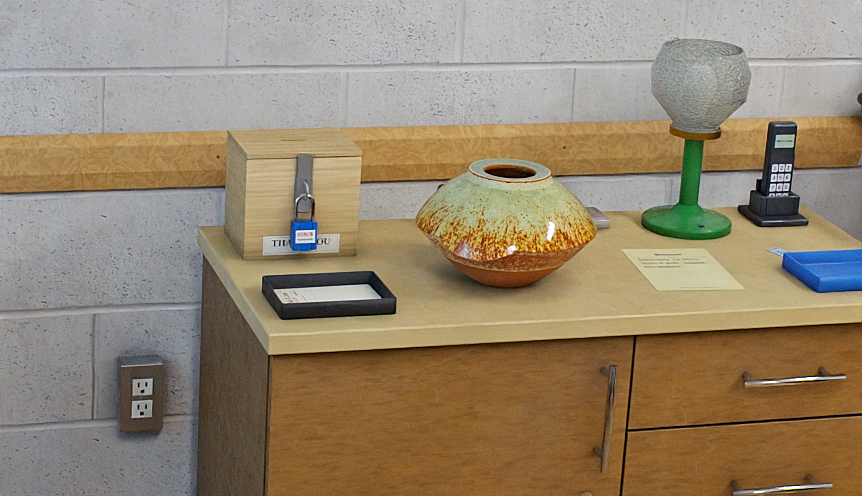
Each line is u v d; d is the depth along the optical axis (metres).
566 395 3.140
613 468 3.203
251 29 3.424
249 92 3.456
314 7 3.444
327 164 3.239
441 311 3.077
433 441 3.098
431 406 3.079
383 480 3.093
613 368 3.099
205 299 3.409
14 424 3.512
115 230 3.461
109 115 3.398
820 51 3.744
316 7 3.445
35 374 3.496
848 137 3.791
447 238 3.106
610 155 3.662
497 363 3.089
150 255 3.492
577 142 3.636
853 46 3.760
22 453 3.532
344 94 3.505
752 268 3.352
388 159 3.542
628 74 3.647
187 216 3.490
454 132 3.571
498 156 3.600
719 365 3.203
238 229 3.271
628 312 3.120
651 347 3.158
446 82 3.552
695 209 3.521
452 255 3.136
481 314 3.075
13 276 3.434
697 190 3.518
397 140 3.537
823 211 3.847
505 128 3.602
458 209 3.119
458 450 3.115
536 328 3.068
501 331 3.053
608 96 3.649
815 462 3.309
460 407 3.094
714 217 3.530
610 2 3.596
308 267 3.232
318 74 3.481
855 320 3.226
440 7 3.508
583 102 3.638
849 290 3.269
